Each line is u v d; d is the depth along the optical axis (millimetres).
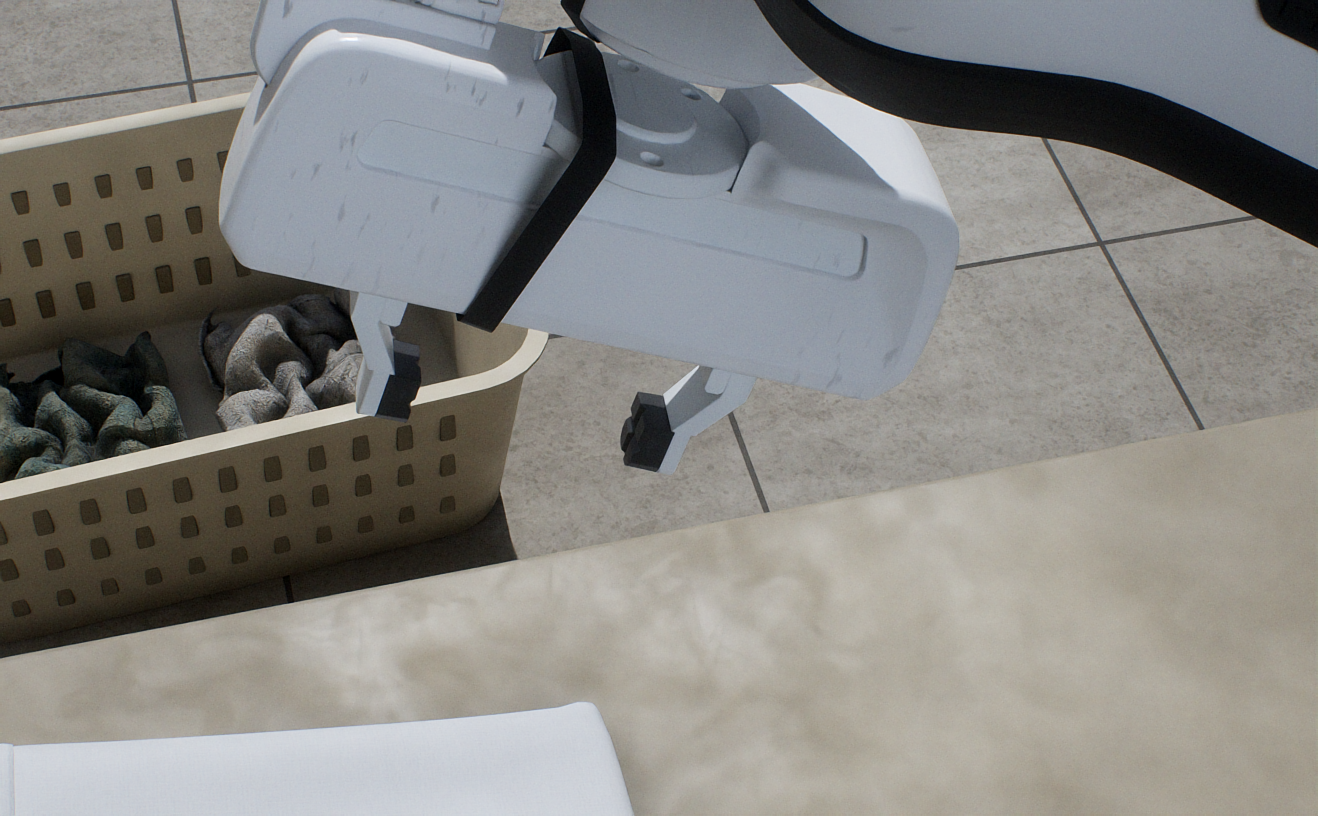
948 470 2076
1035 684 857
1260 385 2164
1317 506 921
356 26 543
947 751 836
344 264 574
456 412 1829
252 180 555
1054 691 855
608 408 2106
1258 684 862
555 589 875
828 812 816
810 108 596
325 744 770
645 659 856
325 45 538
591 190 555
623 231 579
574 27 2463
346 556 1963
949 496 915
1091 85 384
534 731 798
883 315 607
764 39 521
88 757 743
